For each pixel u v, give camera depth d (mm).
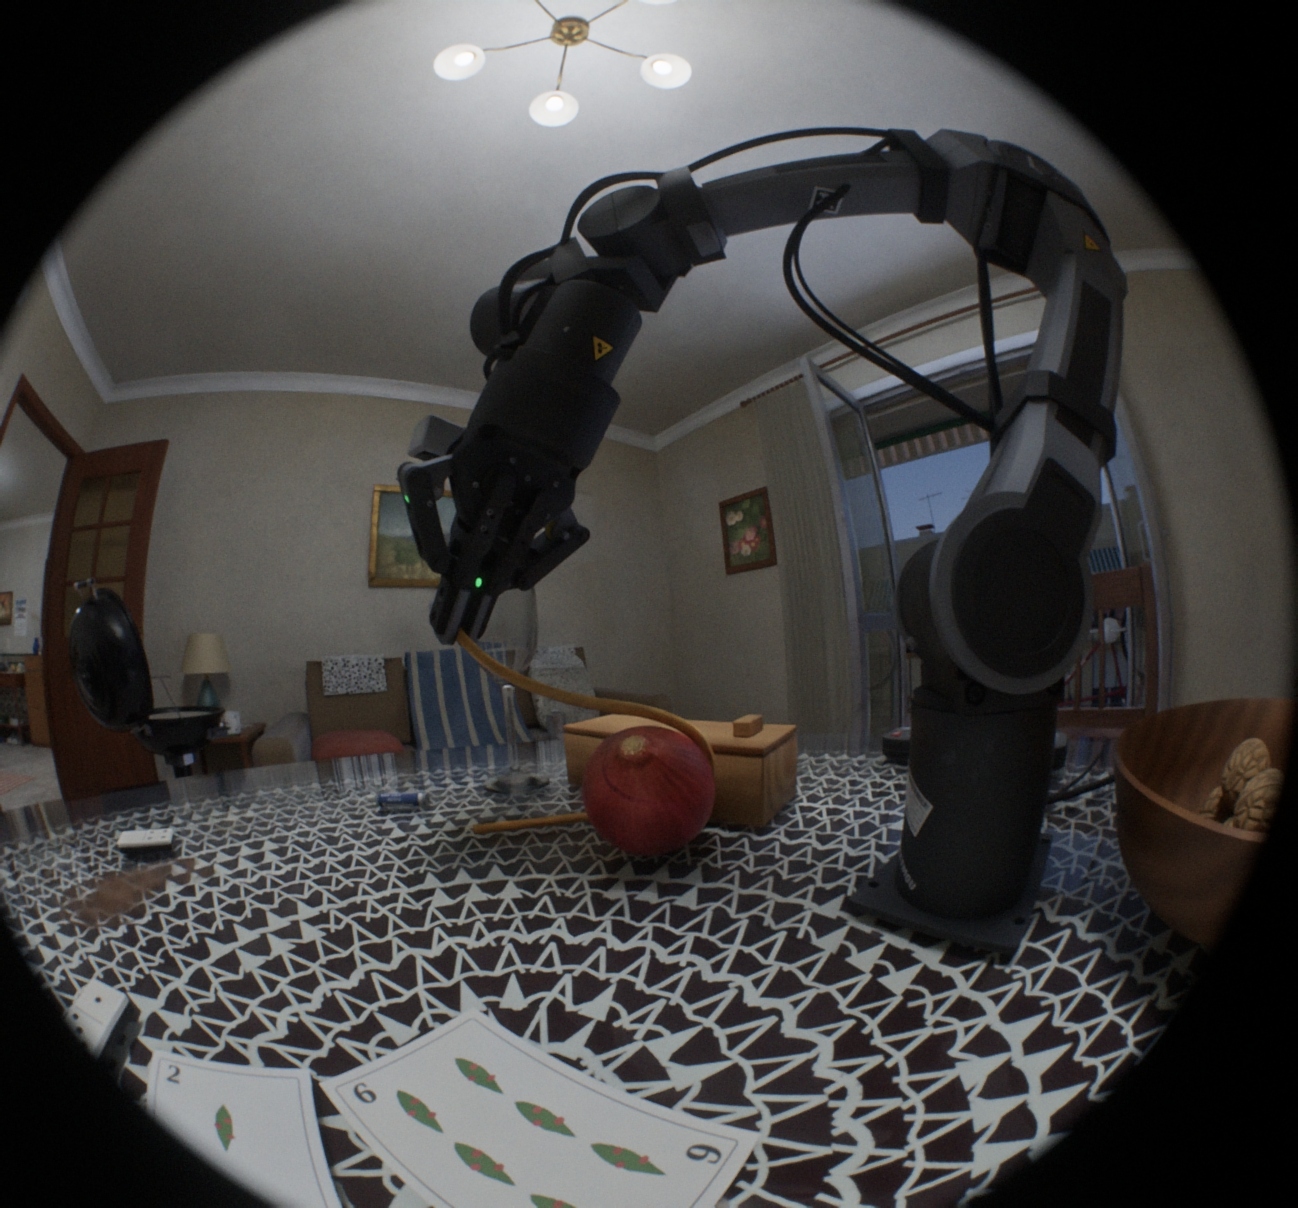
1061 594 77
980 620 91
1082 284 54
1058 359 76
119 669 511
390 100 370
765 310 1708
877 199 121
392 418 2121
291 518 1770
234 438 1530
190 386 1277
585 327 181
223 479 1508
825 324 170
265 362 1472
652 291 197
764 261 1355
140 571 1076
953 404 141
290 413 1734
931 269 1123
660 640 3205
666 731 205
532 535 234
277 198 567
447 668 1943
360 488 2011
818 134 100
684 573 3155
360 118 396
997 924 77
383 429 2089
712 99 533
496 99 499
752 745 231
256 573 1646
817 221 1051
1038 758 85
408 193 827
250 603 1620
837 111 459
